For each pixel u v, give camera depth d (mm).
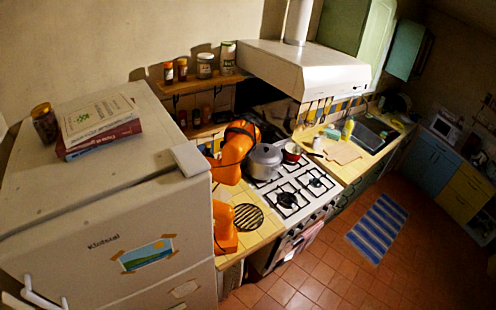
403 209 2534
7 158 474
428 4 1955
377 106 2699
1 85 412
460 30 1822
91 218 335
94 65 659
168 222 470
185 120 1004
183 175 450
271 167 1341
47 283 313
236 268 1233
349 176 1540
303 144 1763
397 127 2270
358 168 1623
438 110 2599
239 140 765
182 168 444
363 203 2559
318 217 1503
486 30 1345
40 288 303
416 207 2583
